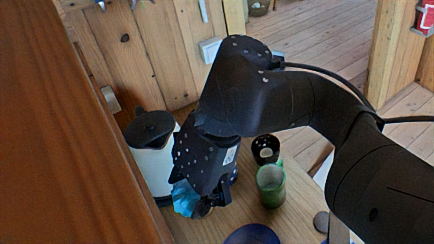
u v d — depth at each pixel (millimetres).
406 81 2545
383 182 241
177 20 979
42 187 105
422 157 2041
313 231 798
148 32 934
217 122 425
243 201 858
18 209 99
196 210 493
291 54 2934
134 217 97
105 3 823
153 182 801
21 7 205
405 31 2114
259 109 333
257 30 3265
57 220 96
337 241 593
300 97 375
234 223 810
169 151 781
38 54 164
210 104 418
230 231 794
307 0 3853
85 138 121
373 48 2148
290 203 856
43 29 184
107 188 105
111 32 865
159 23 944
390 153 260
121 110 989
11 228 94
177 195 518
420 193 228
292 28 3312
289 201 861
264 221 816
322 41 3123
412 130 2222
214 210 837
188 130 471
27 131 123
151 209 378
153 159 764
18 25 187
